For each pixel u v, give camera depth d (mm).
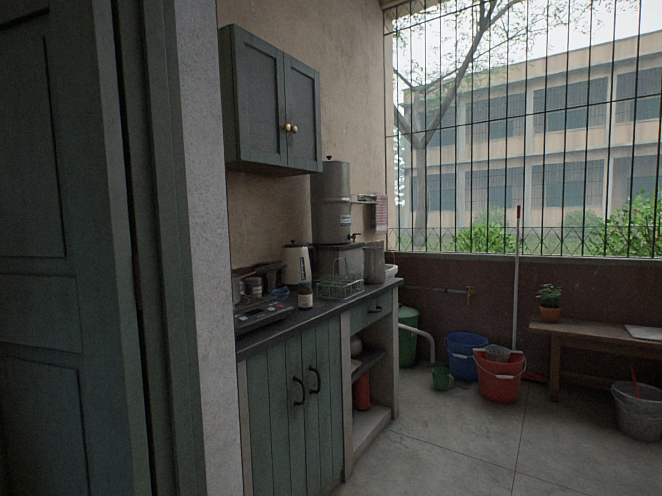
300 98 1590
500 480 1518
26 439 734
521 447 1726
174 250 671
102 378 622
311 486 1314
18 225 673
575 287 2279
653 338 1865
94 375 629
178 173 687
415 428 1904
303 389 1187
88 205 591
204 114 786
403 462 1646
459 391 2283
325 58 2175
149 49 620
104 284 596
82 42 560
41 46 602
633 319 2136
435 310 2792
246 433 1022
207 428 815
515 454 1677
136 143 617
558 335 2059
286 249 1706
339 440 1479
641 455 1645
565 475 1536
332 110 2256
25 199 658
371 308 1704
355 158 2526
